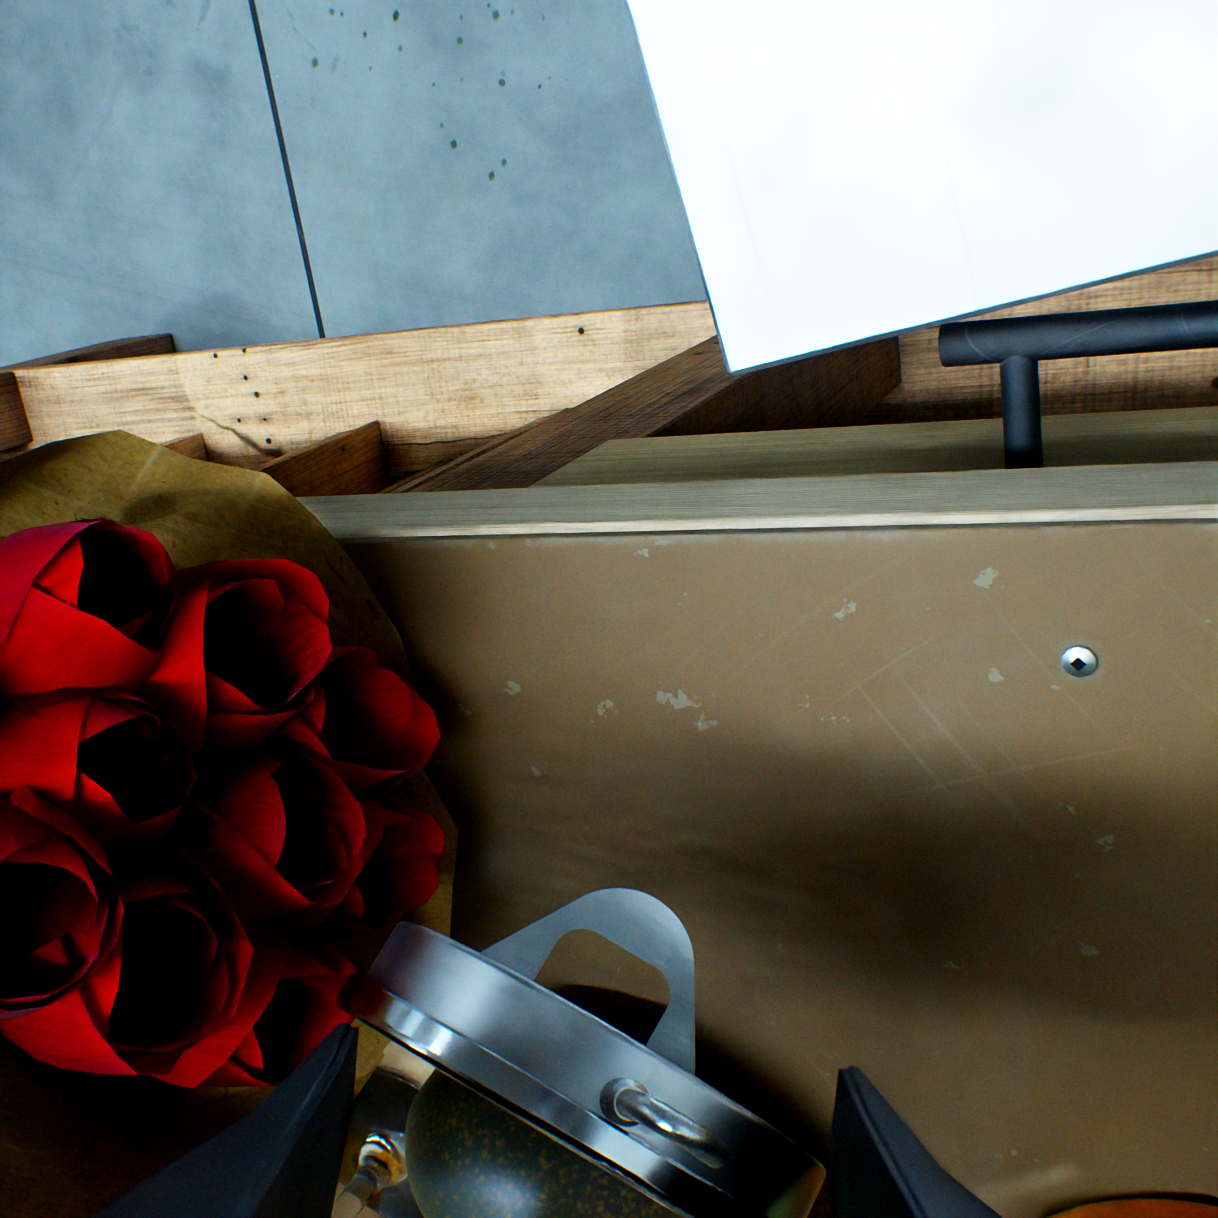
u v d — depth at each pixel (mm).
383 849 321
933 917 300
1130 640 261
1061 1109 304
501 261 1282
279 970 264
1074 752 274
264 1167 145
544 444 559
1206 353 861
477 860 349
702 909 325
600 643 311
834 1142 184
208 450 1218
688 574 295
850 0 309
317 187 1334
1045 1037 299
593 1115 164
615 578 303
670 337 1004
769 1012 328
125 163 1417
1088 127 299
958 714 281
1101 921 284
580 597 308
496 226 1272
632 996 344
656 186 1196
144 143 1399
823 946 315
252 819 262
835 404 793
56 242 1491
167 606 260
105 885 236
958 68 305
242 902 264
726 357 351
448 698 334
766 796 307
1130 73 292
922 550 272
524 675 322
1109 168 300
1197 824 269
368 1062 302
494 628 321
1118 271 306
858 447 426
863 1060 321
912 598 276
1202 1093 289
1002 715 277
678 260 1212
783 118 324
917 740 287
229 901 248
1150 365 877
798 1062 330
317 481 1058
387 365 1111
